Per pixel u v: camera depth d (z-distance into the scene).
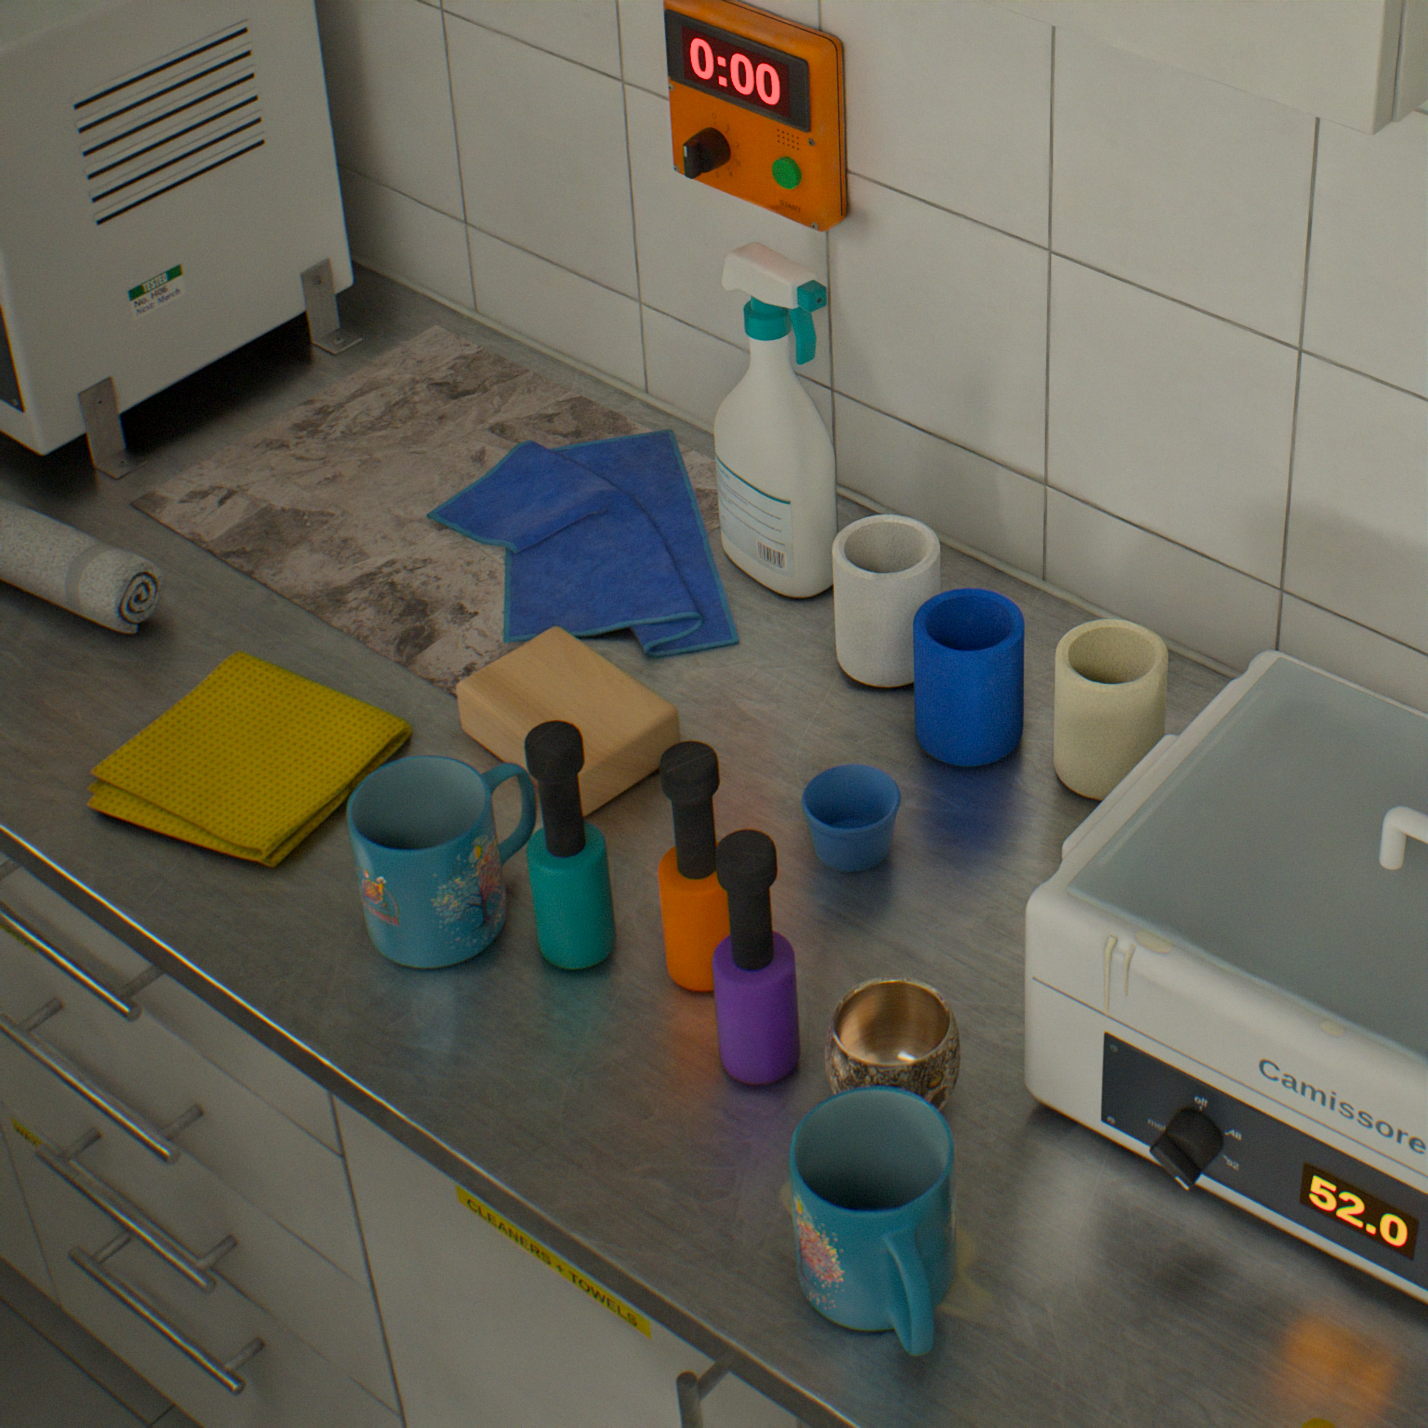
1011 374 1.854
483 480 2.004
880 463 1.979
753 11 1.836
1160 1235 1.427
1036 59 1.715
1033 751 1.768
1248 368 1.719
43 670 1.797
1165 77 1.657
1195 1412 1.330
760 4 1.848
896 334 1.908
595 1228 1.417
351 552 1.925
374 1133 1.610
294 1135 1.690
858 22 1.798
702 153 1.869
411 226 2.216
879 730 1.781
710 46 1.843
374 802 1.589
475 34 2.054
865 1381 1.339
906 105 1.804
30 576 1.840
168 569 1.900
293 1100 1.665
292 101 2.064
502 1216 1.551
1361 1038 1.335
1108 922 1.401
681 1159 1.461
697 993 1.570
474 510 1.971
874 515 1.989
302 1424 1.938
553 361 2.154
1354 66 1.180
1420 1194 1.333
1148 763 1.557
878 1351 1.356
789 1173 1.455
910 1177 1.414
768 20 1.826
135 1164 1.903
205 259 2.038
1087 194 1.739
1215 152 1.659
